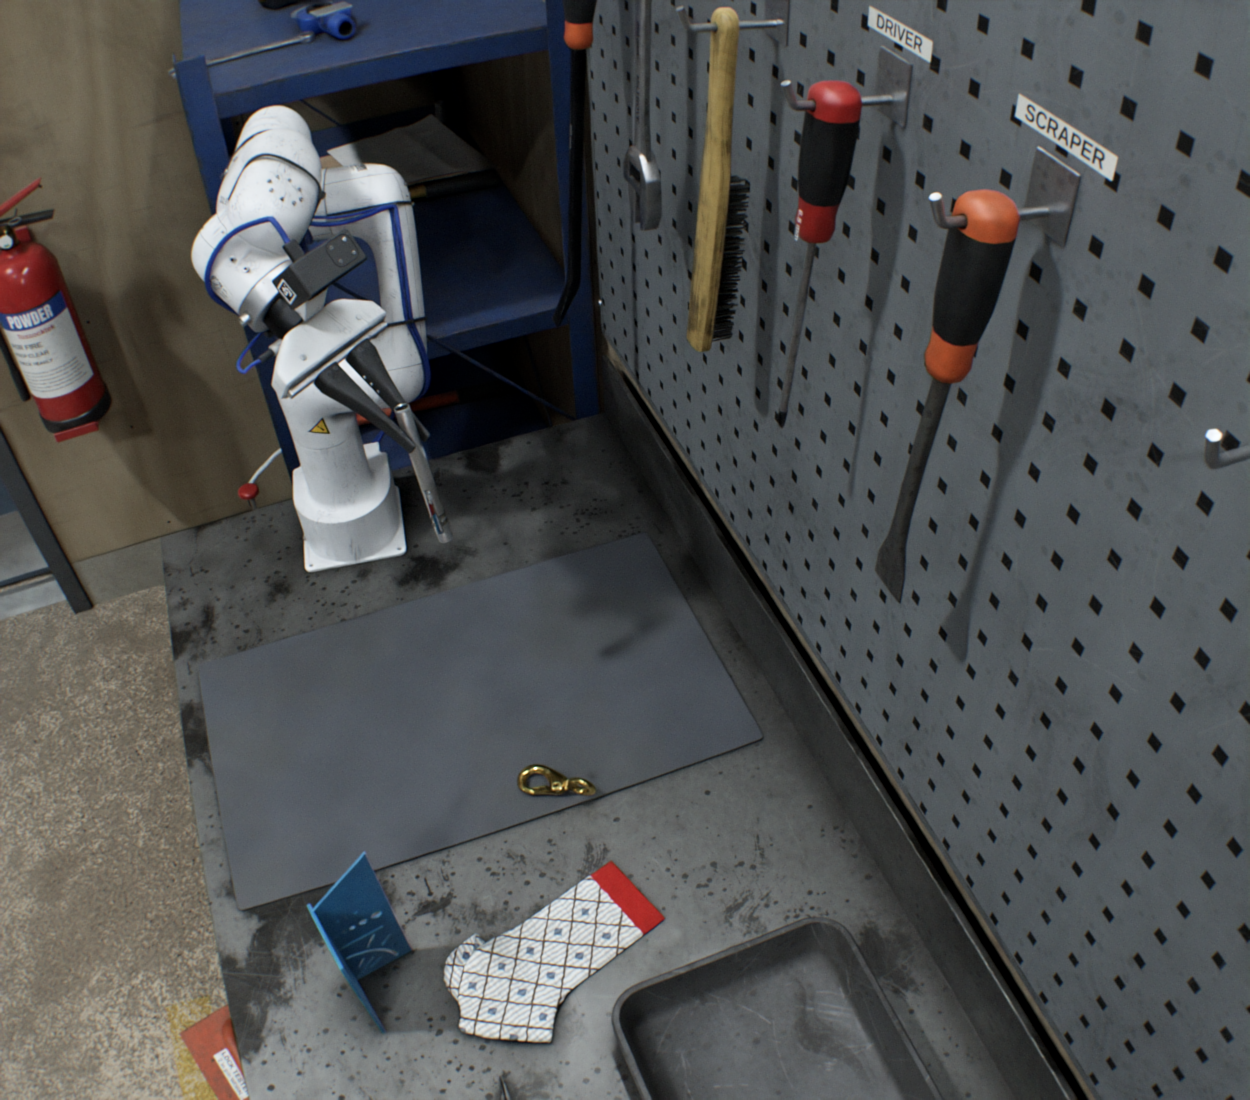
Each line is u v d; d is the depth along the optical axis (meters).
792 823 1.071
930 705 0.818
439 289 1.512
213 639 1.259
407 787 1.108
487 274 1.536
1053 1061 0.787
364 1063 0.900
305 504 1.313
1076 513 0.581
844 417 0.823
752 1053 0.901
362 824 1.077
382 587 1.314
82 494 2.289
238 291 0.920
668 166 1.011
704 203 0.812
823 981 0.947
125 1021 1.767
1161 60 0.417
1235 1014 0.532
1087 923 0.672
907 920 0.989
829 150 0.620
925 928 0.958
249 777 1.117
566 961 0.969
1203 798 0.530
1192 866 0.551
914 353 0.699
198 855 2.025
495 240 1.605
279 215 0.892
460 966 0.964
